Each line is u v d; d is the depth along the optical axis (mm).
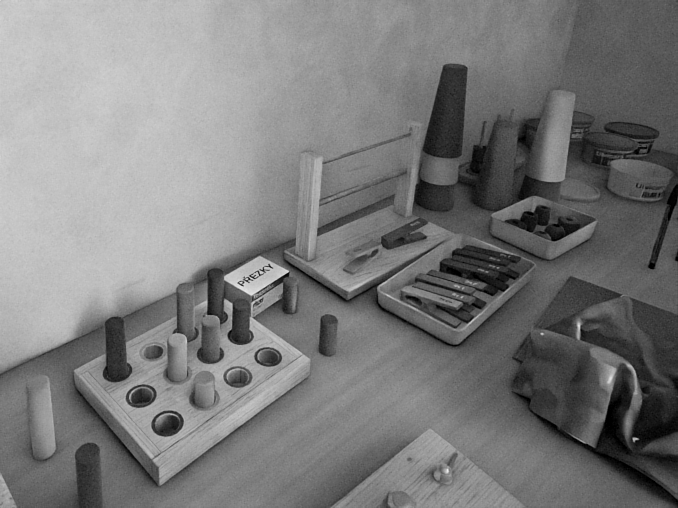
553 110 1128
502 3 1294
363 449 639
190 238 886
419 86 1177
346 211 1138
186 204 861
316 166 880
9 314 724
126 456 626
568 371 669
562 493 610
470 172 1284
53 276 749
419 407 695
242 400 661
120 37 713
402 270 905
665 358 748
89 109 713
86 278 783
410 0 1074
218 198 900
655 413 675
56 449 634
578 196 1216
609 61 1525
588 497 610
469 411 692
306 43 929
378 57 1062
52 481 601
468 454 639
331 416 679
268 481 602
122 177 773
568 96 1113
